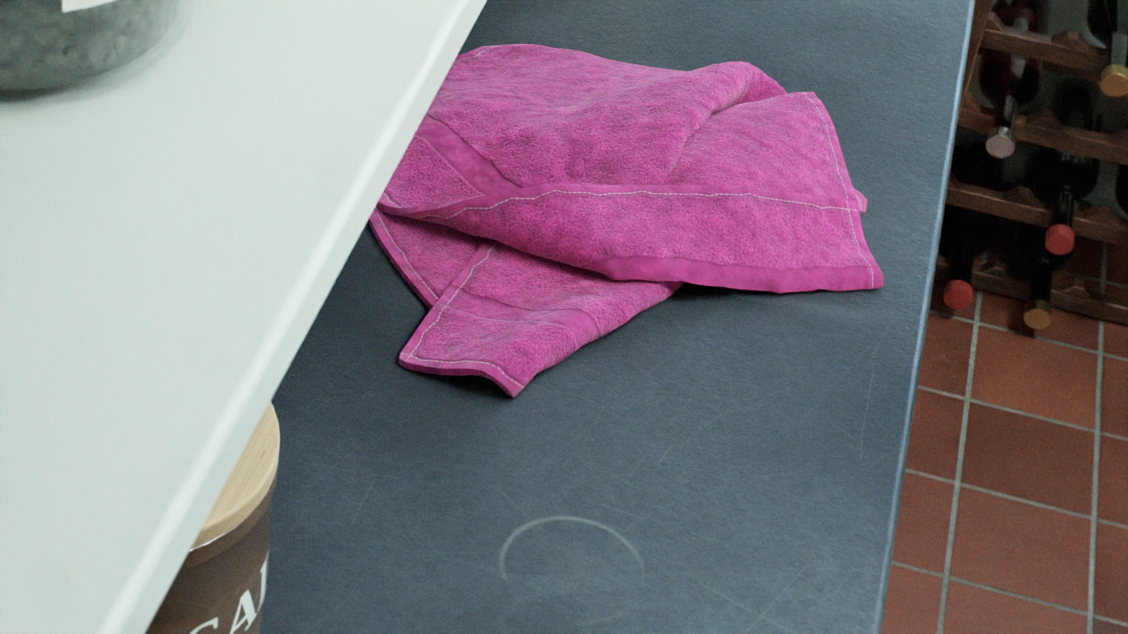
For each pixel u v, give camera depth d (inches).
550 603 37.39
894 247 47.19
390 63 26.17
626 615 37.35
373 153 24.60
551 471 40.13
